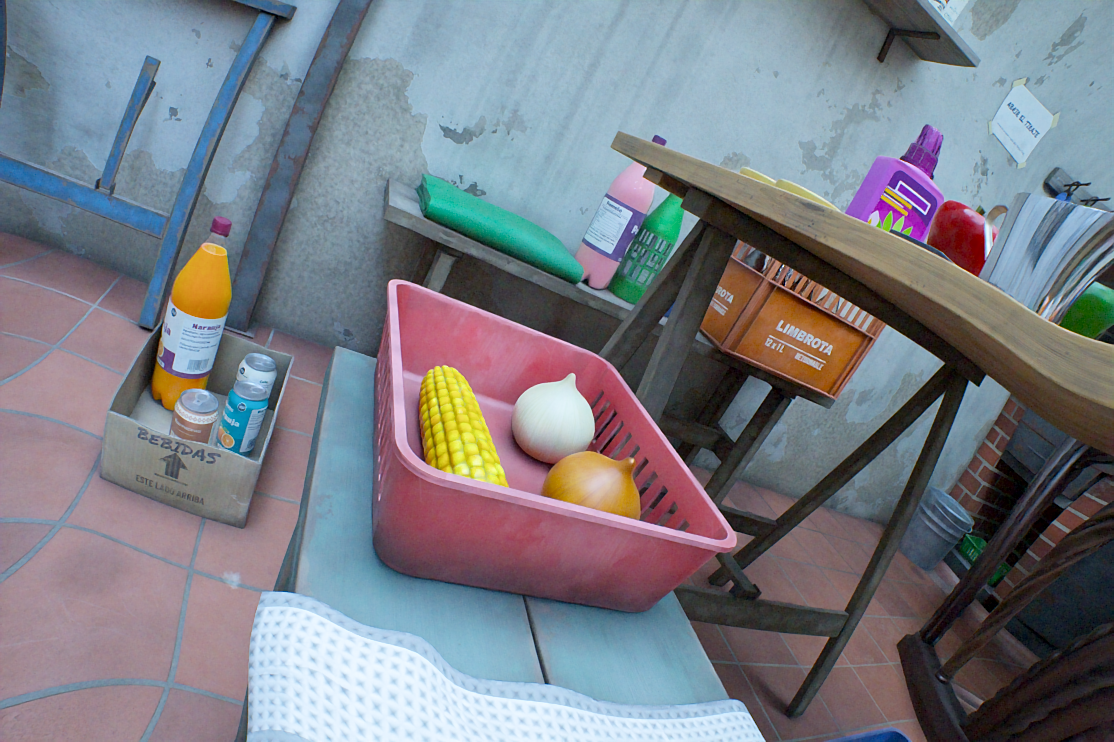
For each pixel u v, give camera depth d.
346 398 0.456
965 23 1.496
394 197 1.167
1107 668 0.968
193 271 0.910
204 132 1.095
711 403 1.811
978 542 2.480
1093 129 1.787
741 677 1.115
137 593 0.648
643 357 1.736
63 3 1.026
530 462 0.500
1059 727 1.005
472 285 1.509
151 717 0.539
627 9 1.306
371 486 0.381
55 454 0.744
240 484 0.830
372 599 0.303
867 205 0.833
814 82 1.487
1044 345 0.298
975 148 1.701
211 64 1.132
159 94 1.121
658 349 0.765
